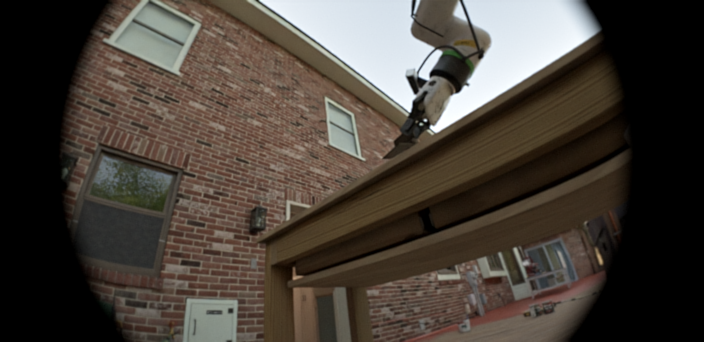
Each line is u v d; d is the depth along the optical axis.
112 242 1.950
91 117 2.203
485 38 0.621
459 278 6.260
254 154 3.558
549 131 0.343
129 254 2.012
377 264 0.572
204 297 2.275
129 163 2.398
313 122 4.932
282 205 3.481
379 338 3.510
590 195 0.363
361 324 0.914
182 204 2.549
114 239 1.973
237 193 3.082
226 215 2.851
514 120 0.387
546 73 0.349
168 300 2.041
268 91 4.419
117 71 2.608
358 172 5.212
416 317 4.302
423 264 0.660
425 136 8.913
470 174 0.415
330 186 4.377
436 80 0.620
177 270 2.220
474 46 0.615
